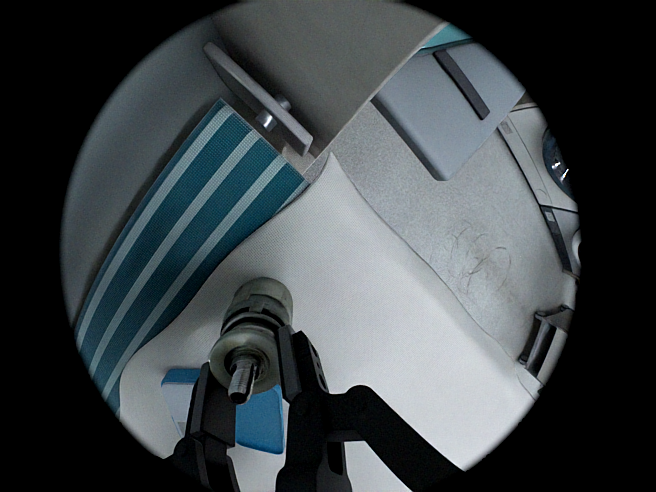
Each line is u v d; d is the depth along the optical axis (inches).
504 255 48.01
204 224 5.73
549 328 51.22
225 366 4.03
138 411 7.06
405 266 6.72
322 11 2.13
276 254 6.08
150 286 5.98
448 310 7.45
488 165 41.90
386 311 7.01
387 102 5.49
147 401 6.98
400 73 5.29
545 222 47.32
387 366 7.67
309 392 3.02
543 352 53.73
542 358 54.50
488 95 5.64
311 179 38.88
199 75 5.86
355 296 6.76
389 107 5.55
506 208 44.92
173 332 6.37
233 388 3.32
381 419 2.42
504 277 49.67
